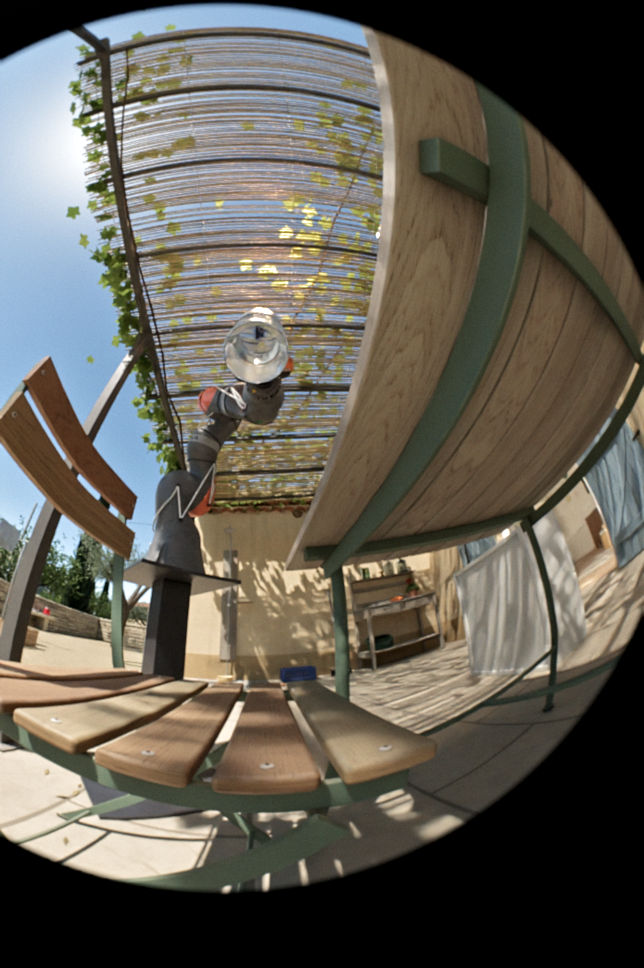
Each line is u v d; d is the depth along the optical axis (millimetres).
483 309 109
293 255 1486
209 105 648
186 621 697
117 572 486
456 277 129
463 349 140
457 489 352
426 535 482
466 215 87
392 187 95
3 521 2937
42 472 319
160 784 51
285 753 72
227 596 3352
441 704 554
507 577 716
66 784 183
